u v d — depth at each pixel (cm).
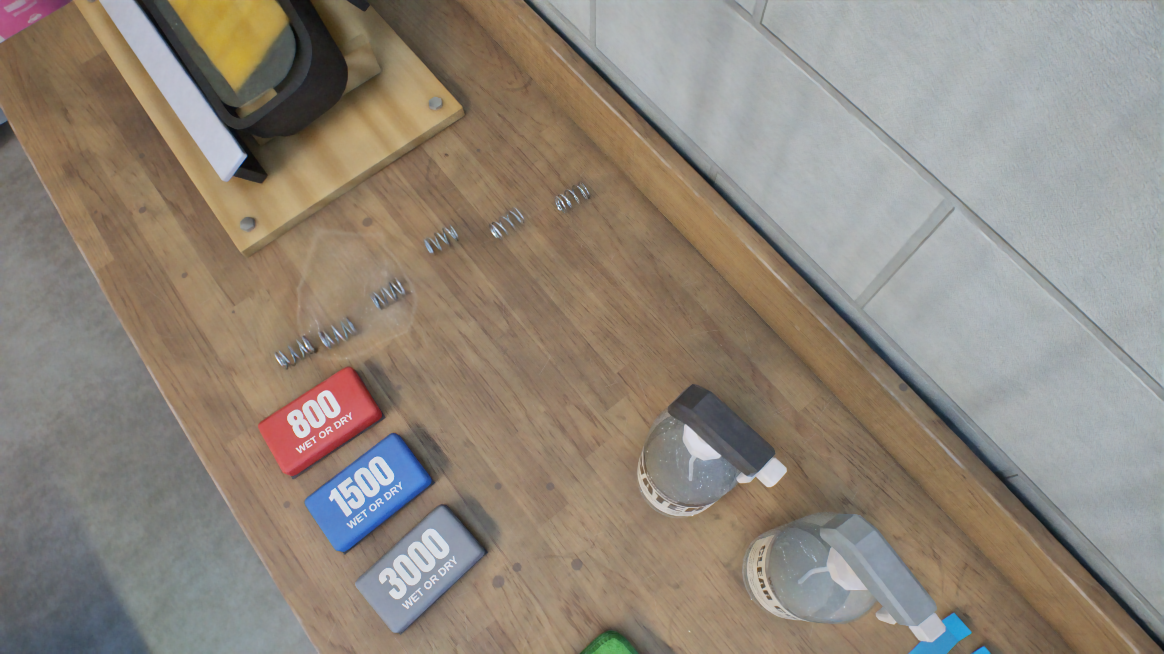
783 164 64.9
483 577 72.0
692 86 69.2
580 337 80.9
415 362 80.1
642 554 72.6
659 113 77.9
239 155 80.3
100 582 157.1
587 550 72.8
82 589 156.6
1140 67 34.3
